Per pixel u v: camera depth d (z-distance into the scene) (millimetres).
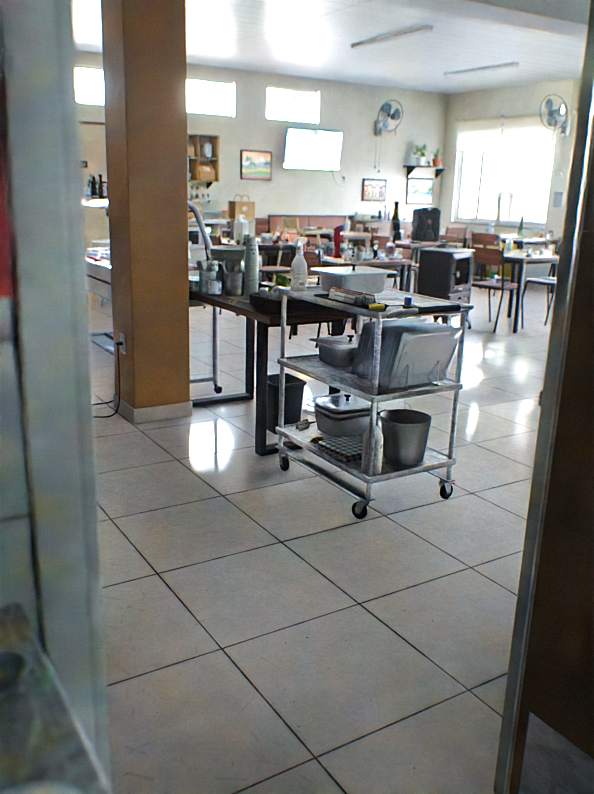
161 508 3234
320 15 6724
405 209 12080
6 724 655
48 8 706
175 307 4302
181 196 4156
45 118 728
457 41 7711
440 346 3121
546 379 1480
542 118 10414
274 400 4161
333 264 6305
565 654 1460
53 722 659
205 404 4733
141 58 3859
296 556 2851
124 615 2430
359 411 3587
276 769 1809
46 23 708
